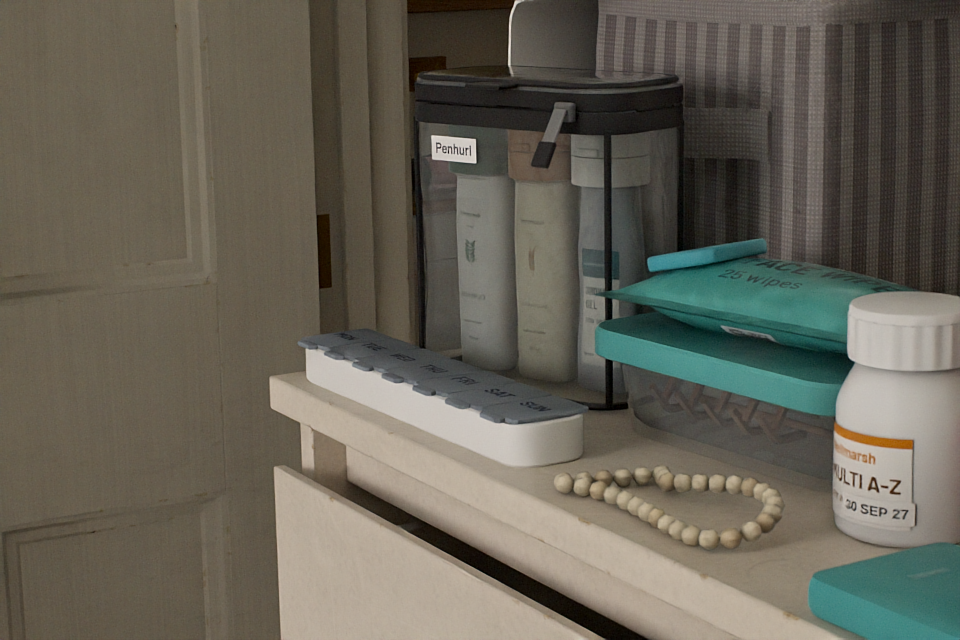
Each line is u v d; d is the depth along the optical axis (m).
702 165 1.026
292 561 1.041
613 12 1.076
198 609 1.976
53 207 1.836
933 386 0.730
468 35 2.690
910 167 0.977
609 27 1.081
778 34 0.964
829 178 0.954
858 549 0.741
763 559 0.732
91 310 1.857
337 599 0.997
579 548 0.788
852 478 0.745
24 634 1.892
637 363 0.878
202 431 1.931
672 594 0.734
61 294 1.842
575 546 0.790
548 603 1.106
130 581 1.936
